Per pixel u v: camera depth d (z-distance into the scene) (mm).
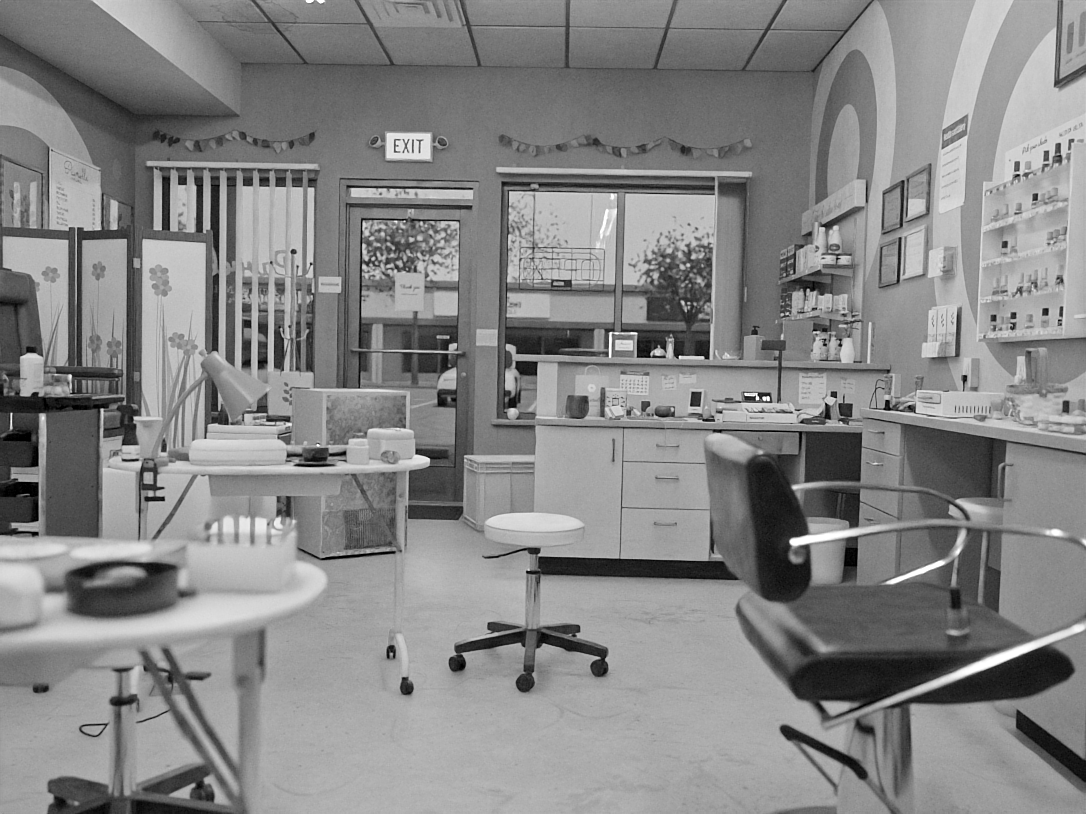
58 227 5797
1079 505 2339
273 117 6800
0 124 5211
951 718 2830
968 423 2963
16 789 2224
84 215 6105
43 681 1169
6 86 5258
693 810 2199
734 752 2539
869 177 5381
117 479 4327
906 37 4841
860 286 5444
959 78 4167
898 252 4838
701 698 2952
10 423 3209
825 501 5019
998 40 3794
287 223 6720
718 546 2039
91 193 6187
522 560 4990
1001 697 1639
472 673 3140
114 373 4962
